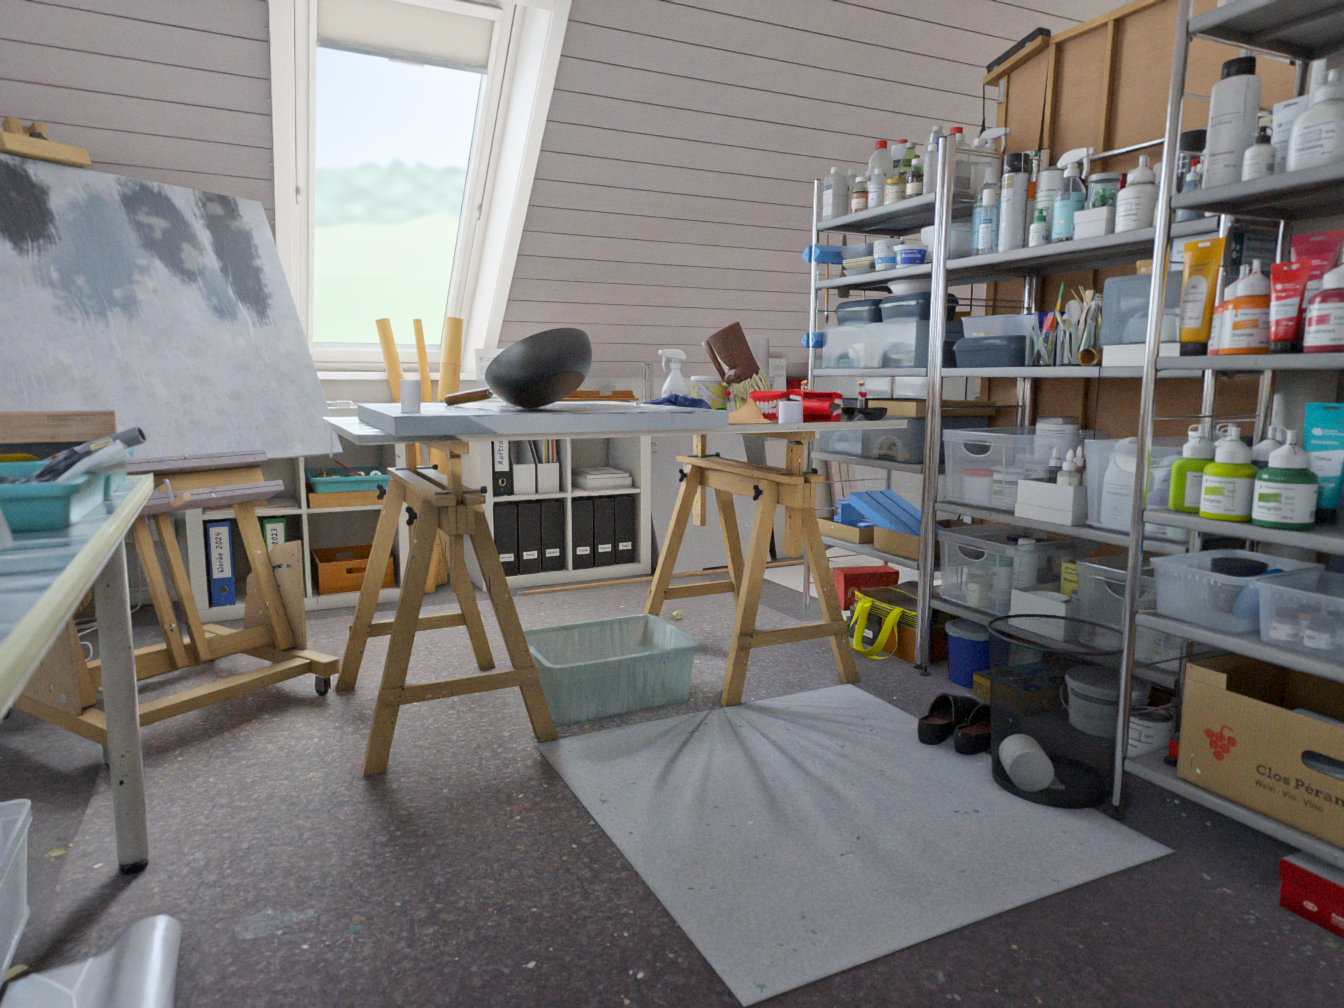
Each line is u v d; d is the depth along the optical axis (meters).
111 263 2.497
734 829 1.780
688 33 3.021
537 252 3.539
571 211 3.436
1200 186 1.978
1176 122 1.643
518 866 1.653
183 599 2.374
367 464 3.818
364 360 4.045
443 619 2.660
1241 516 1.602
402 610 2.046
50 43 2.470
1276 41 1.723
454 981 1.347
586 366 2.163
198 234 2.743
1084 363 2.142
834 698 2.499
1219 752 1.656
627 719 2.348
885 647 2.901
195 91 2.675
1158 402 2.443
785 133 3.473
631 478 4.011
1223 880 1.630
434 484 2.326
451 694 2.099
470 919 1.496
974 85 3.590
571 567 3.879
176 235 2.683
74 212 2.463
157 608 2.329
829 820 1.819
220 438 2.580
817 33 3.184
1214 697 1.658
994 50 3.489
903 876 1.622
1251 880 1.632
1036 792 1.944
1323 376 1.840
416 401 2.008
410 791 1.947
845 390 4.724
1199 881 1.625
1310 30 1.679
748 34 3.095
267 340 2.812
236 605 3.303
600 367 4.188
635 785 1.969
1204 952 1.429
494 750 2.156
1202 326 1.647
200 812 1.862
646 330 4.091
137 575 3.491
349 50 2.958
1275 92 2.141
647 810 1.856
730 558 3.057
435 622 2.650
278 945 1.433
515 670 2.164
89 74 2.556
